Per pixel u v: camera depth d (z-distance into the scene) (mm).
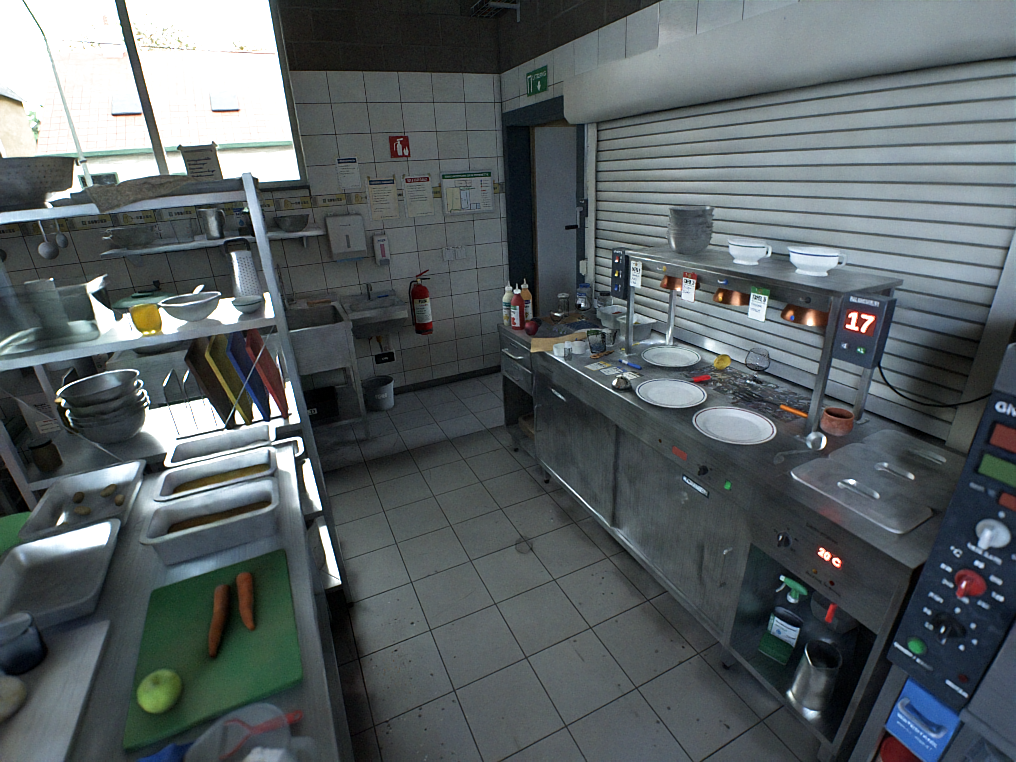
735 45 1697
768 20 1567
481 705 1732
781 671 1586
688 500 1772
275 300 1608
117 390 1608
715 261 1866
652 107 2176
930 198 1419
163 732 794
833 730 1399
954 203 1370
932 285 1465
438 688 1800
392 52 3388
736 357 2227
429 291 4108
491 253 4226
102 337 1508
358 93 3382
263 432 1673
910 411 1597
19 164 1264
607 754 1557
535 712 1699
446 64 3564
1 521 1763
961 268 1387
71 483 1475
